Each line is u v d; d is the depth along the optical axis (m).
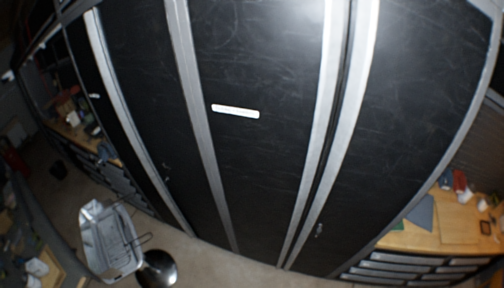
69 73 1.744
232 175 0.792
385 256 0.784
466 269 0.574
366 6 0.248
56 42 1.147
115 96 0.730
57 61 1.348
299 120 0.509
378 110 0.394
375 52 0.314
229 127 0.624
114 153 1.282
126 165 1.231
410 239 0.698
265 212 0.895
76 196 2.171
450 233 0.619
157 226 1.892
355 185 0.576
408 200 0.516
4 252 0.662
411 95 0.328
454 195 0.789
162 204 1.439
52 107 1.818
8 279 0.499
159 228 1.876
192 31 0.440
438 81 0.269
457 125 0.292
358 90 0.364
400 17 0.237
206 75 0.522
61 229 1.759
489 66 0.151
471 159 0.667
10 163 1.991
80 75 0.763
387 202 0.563
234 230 1.200
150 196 1.441
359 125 0.443
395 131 0.403
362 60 0.321
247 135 0.617
